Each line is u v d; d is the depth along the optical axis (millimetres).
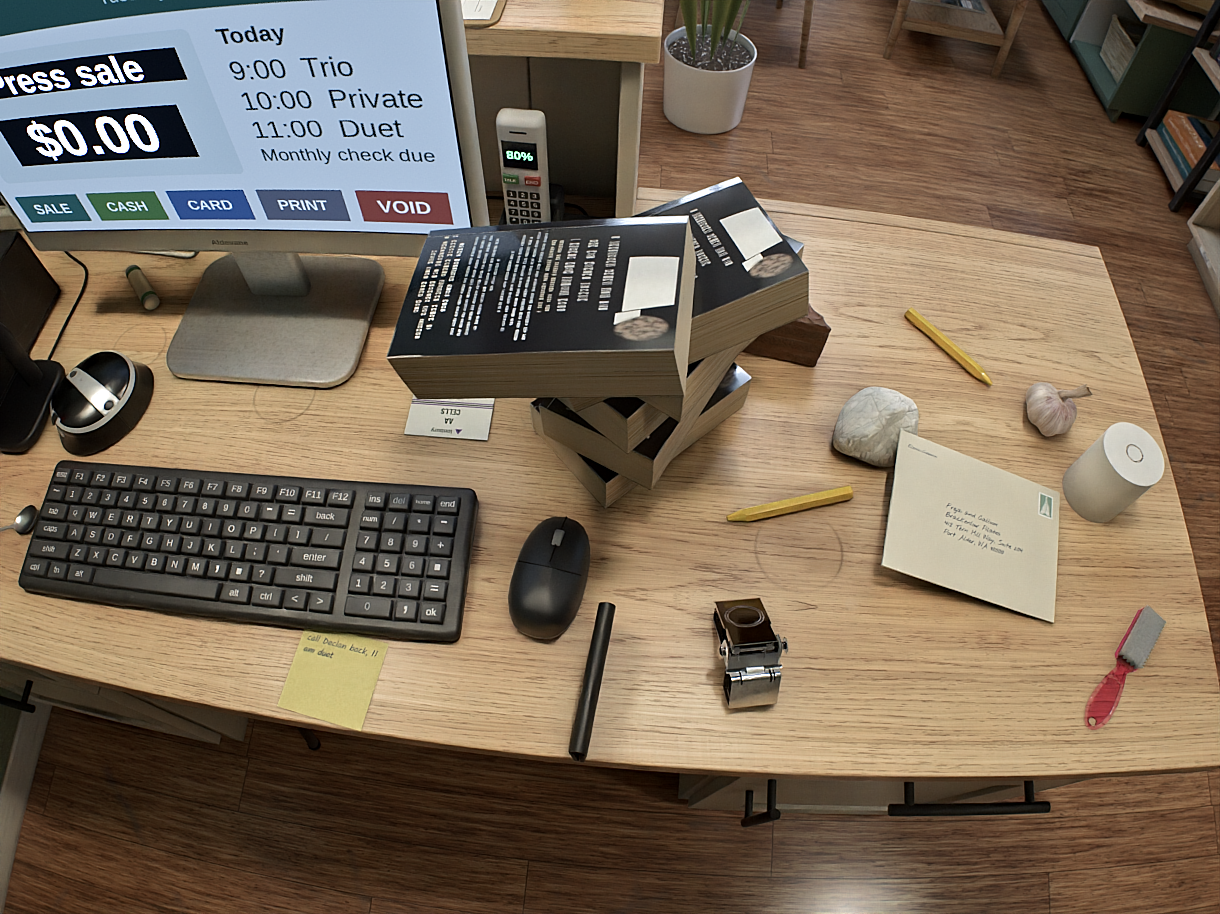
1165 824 1197
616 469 644
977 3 2300
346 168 585
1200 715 585
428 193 604
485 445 716
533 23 596
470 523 657
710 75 1920
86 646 606
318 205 621
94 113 534
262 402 737
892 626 634
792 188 2003
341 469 701
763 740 587
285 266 745
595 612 639
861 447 686
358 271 806
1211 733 576
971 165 2094
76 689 868
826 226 870
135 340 776
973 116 2224
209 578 626
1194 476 1581
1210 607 1417
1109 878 1155
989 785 789
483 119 802
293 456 707
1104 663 614
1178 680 603
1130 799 1226
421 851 1198
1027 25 2577
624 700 602
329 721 585
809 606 643
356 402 738
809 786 884
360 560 633
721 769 576
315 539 641
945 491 664
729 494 695
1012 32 2189
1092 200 2052
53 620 616
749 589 650
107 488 663
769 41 2383
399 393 744
